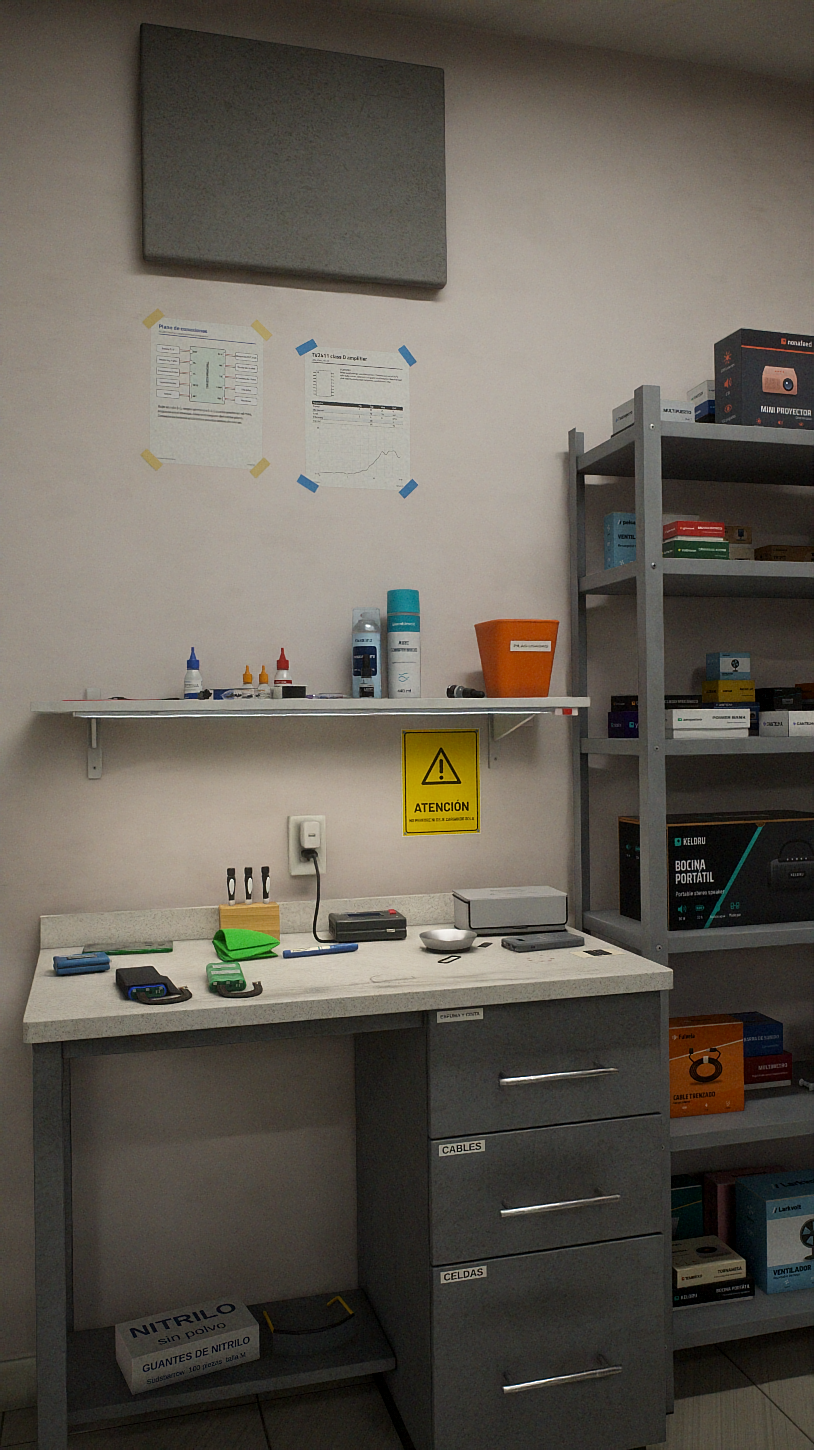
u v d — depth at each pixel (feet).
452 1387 5.684
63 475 6.894
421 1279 5.834
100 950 6.520
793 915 7.125
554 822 7.761
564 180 7.798
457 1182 5.695
